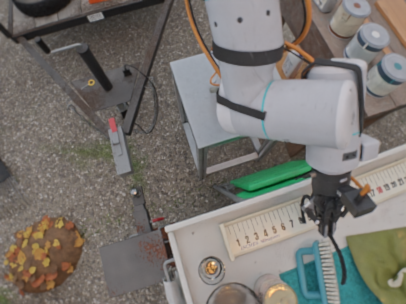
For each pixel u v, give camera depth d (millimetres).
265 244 651
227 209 629
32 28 1480
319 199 503
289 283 623
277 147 1680
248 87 386
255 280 630
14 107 1783
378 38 819
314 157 464
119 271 898
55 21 1494
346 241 658
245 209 687
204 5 2076
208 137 944
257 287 596
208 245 658
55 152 1673
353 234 663
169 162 1650
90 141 1697
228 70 379
